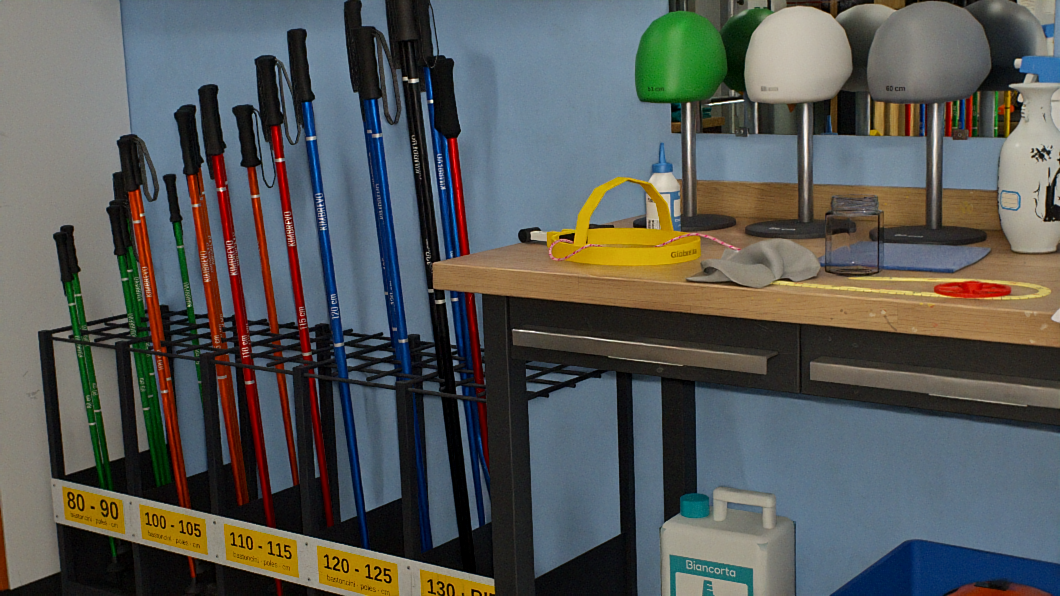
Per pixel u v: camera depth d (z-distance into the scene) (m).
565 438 2.956
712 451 2.764
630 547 2.876
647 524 2.876
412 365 2.861
